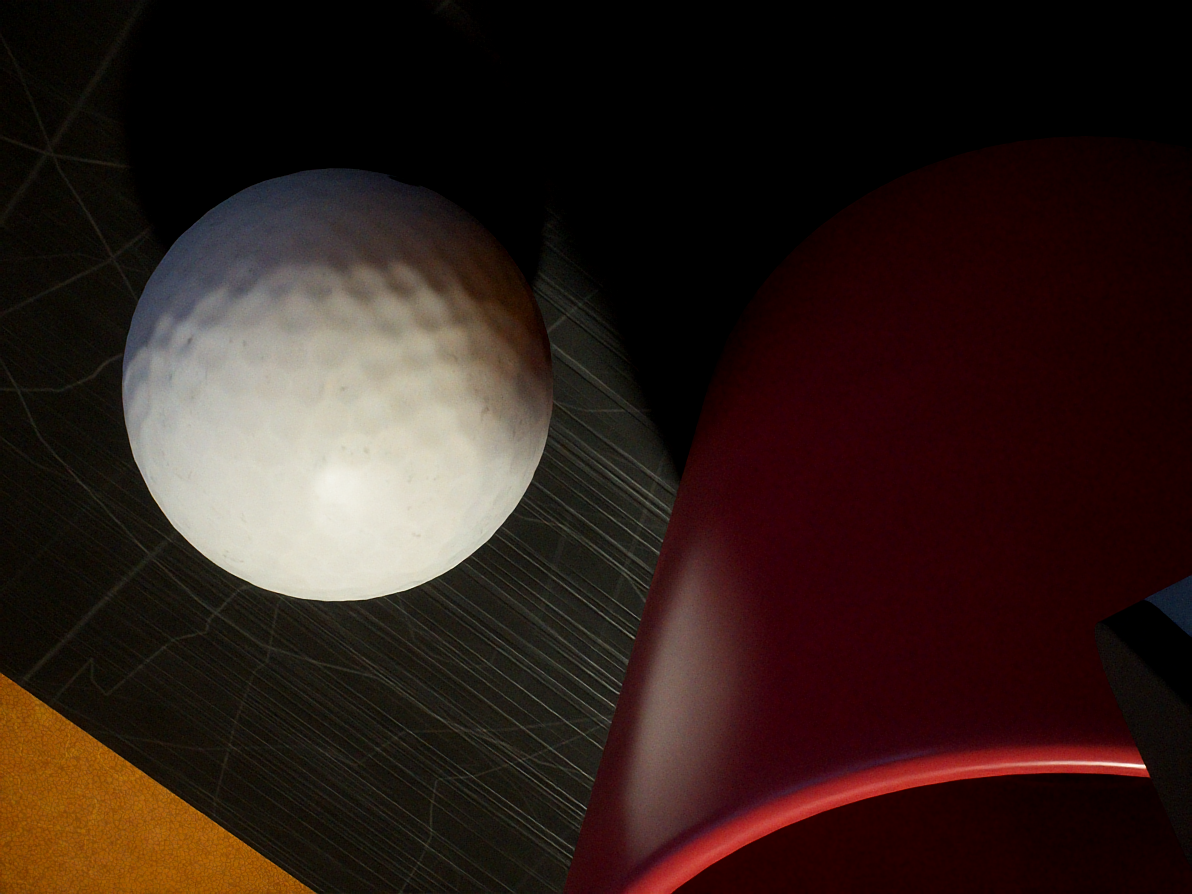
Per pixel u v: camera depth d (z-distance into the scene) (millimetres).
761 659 148
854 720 134
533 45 214
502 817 265
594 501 240
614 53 213
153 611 259
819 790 131
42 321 241
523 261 226
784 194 217
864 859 226
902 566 148
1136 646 66
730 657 152
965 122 210
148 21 221
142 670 264
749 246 221
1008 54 206
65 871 714
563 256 225
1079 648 134
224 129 225
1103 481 151
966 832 236
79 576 259
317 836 273
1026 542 146
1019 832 237
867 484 160
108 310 239
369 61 218
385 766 265
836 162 215
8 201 234
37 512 255
